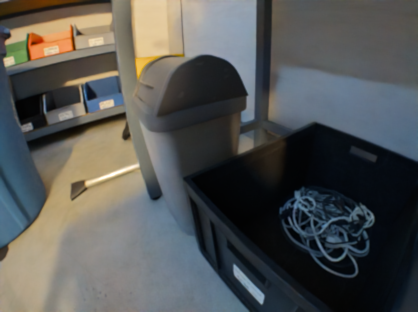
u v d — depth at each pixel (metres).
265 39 0.761
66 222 0.530
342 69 0.634
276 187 0.625
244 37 0.966
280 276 0.205
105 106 1.241
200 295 0.390
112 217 0.588
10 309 0.221
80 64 1.308
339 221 0.479
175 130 0.373
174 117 0.351
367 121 0.616
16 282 0.287
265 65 0.812
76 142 1.102
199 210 0.389
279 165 0.589
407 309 0.130
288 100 0.875
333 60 0.650
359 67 0.582
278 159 0.573
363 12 0.503
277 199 0.662
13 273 0.304
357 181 0.581
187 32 1.417
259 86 0.858
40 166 0.821
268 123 0.901
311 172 0.729
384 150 0.486
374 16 0.481
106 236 0.514
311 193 0.709
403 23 0.421
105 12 1.280
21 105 1.028
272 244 0.518
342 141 0.592
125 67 0.473
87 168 0.843
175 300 0.372
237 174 0.475
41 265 0.362
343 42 0.596
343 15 0.559
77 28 1.109
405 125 0.511
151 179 0.645
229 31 1.040
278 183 0.625
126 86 0.493
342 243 0.424
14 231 0.398
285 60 0.818
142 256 0.472
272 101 0.954
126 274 0.414
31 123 0.901
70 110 1.075
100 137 1.173
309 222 0.584
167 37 1.738
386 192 0.505
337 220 0.483
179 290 0.397
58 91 1.220
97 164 0.880
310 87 0.764
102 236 0.511
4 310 0.212
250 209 0.571
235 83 0.421
